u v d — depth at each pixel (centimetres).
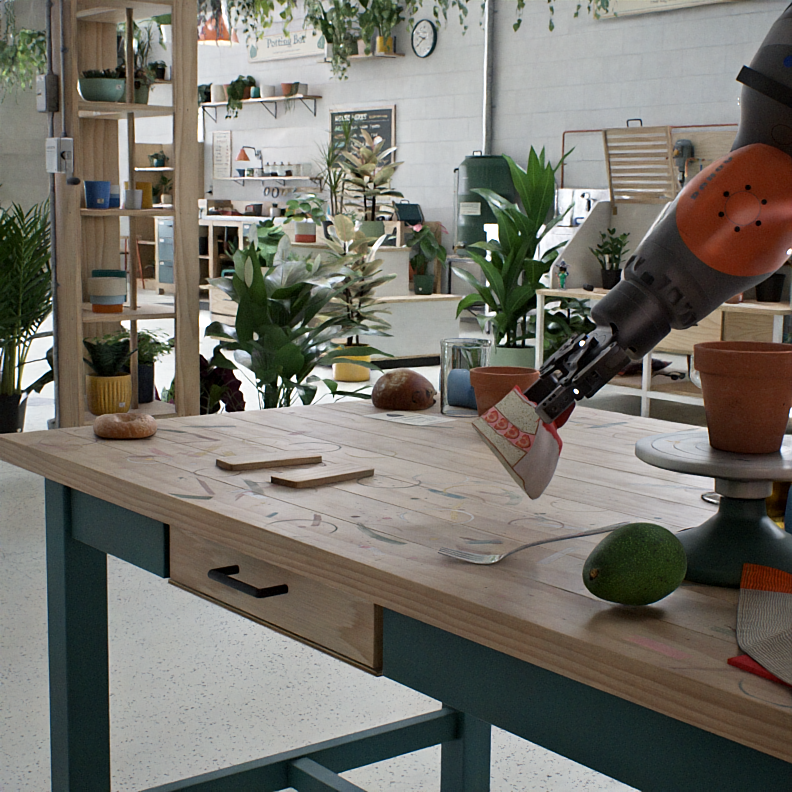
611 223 792.6
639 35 1094.5
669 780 111.2
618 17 1110.1
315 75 1438.0
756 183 144.0
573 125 1157.4
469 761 247.7
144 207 494.3
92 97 461.5
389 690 319.1
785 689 98.7
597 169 1140.0
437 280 1284.4
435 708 308.2
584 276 785.5
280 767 225.2
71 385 468.2
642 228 774.8
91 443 192.9
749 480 121.1
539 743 122.9
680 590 123.6
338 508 154.5
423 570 129.1
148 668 332.0
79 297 460.6
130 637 355.1
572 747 119.6
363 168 928.4
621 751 115.1
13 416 623.0
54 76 457.5
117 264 531.6
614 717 115.4
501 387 198.6
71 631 197.5
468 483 169.1
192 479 169.4
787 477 120.6
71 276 461.9
